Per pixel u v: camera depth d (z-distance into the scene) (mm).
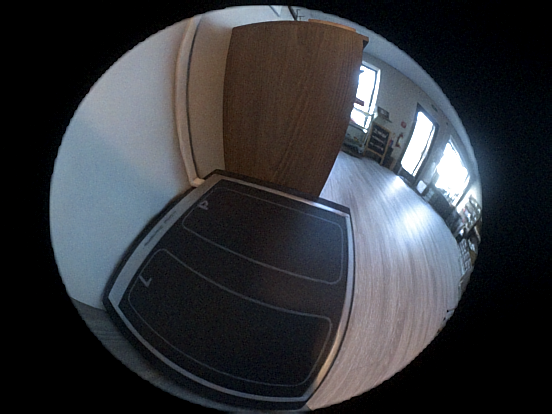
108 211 105
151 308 89
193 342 73
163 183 235
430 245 393
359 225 495
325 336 94
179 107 159
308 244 211
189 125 229
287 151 344
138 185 168
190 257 169
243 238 208
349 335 168
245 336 97
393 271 311
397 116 1009
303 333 102
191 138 259
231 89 236
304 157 338
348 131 1888
